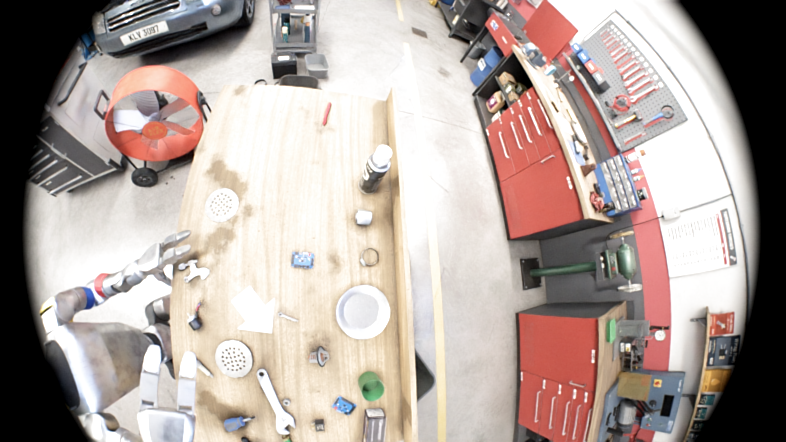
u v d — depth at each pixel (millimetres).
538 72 1565
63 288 523
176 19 785
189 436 147
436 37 2675
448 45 2711
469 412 1441
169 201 1085
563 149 1298
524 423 1392
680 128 697
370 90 1889
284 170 596
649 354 896
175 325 391
